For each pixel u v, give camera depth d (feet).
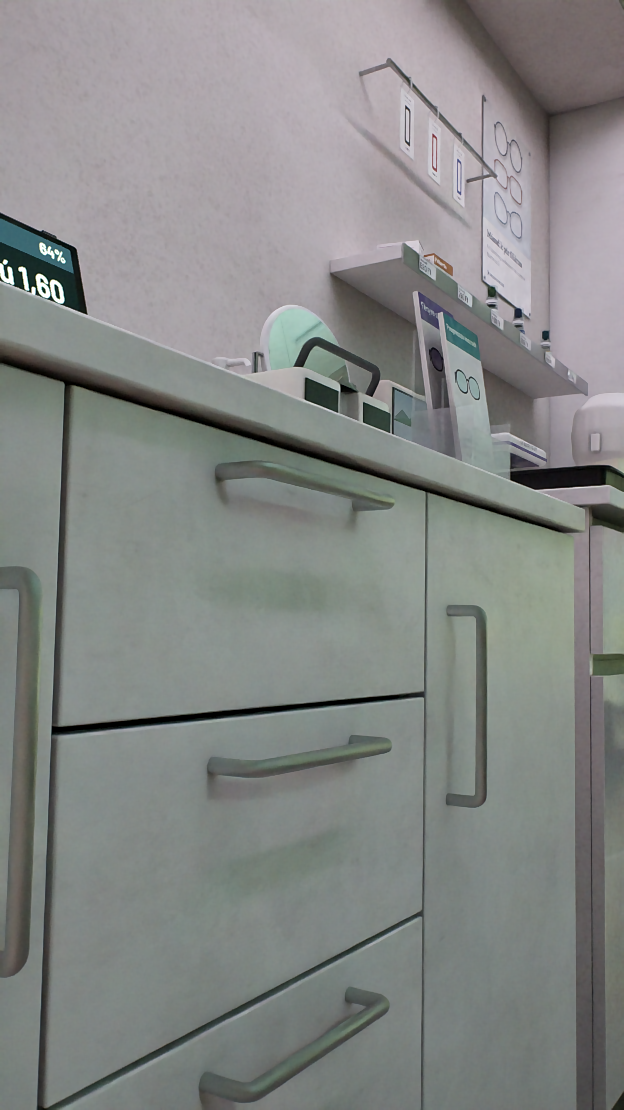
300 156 4.924
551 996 3.379
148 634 1.686
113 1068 1.584
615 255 7.921
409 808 2.506
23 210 3.381
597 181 8.051
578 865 4.185
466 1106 2.751
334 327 5.162
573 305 8.078
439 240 6.336
